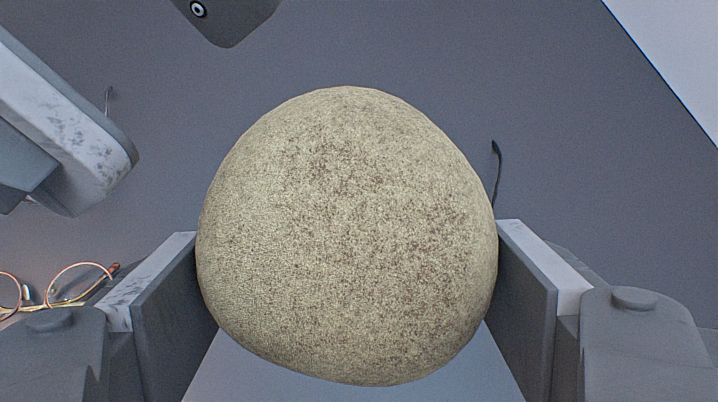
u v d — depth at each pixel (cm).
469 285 8.0
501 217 49.4
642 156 54.2
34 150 5.9
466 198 8.2
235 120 53.0
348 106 8.7
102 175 6.1
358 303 7.6
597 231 49.4
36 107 5.7
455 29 61.9
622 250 48.5
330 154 7.9
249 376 40.8
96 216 46.7
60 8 59.2
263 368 41.1
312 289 7.6
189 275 9.0
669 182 52.8
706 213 51.2
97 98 53.2
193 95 54.3
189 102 53.8
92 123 6.0
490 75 58.5
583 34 62.9
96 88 53.9
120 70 55.3
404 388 41.1
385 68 58.0
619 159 53.8
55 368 5.4
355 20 61.5
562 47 61.6
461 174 8.5
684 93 57.8
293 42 59.0
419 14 62.7
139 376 7.2
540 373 7.4
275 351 8.3
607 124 56.1
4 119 5.8
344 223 7.6
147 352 7.2
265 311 7.9
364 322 7.7
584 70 59.9
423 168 8.1
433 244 7.7
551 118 56.0
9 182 5.7
